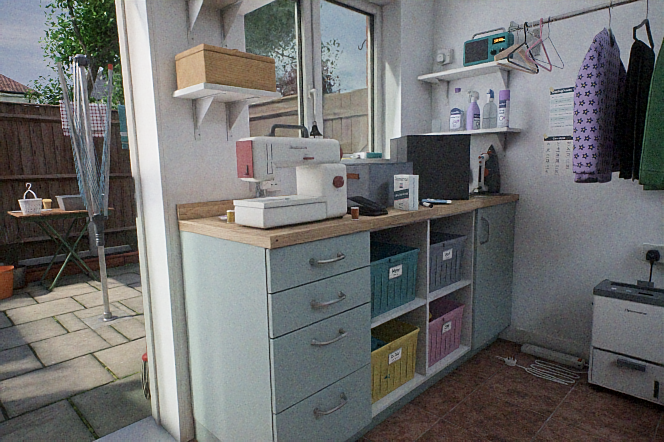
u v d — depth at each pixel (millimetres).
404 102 2542
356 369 1529
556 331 2375
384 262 1668
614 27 2033
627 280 2111
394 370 1786
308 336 1341
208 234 1428
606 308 1923
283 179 1933
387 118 2599
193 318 1591
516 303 2515
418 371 1953
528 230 2417
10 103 4305
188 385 1682
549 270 2362
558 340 2359
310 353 1354
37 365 2404
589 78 1653
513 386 2054
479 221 2133
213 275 1443
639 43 1636
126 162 5158
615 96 1870
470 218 2134
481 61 2343
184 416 1681
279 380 1270
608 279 2080
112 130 5016
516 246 2475
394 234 1959
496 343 2535
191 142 1602
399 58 2489
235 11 1583
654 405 1888
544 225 2353
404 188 1723
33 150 4490
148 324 1748
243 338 1350
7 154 4348
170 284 1591
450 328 2106
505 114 2291
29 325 3023
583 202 2205
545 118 2287
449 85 2656
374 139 2623
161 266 1616
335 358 1442
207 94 1481
